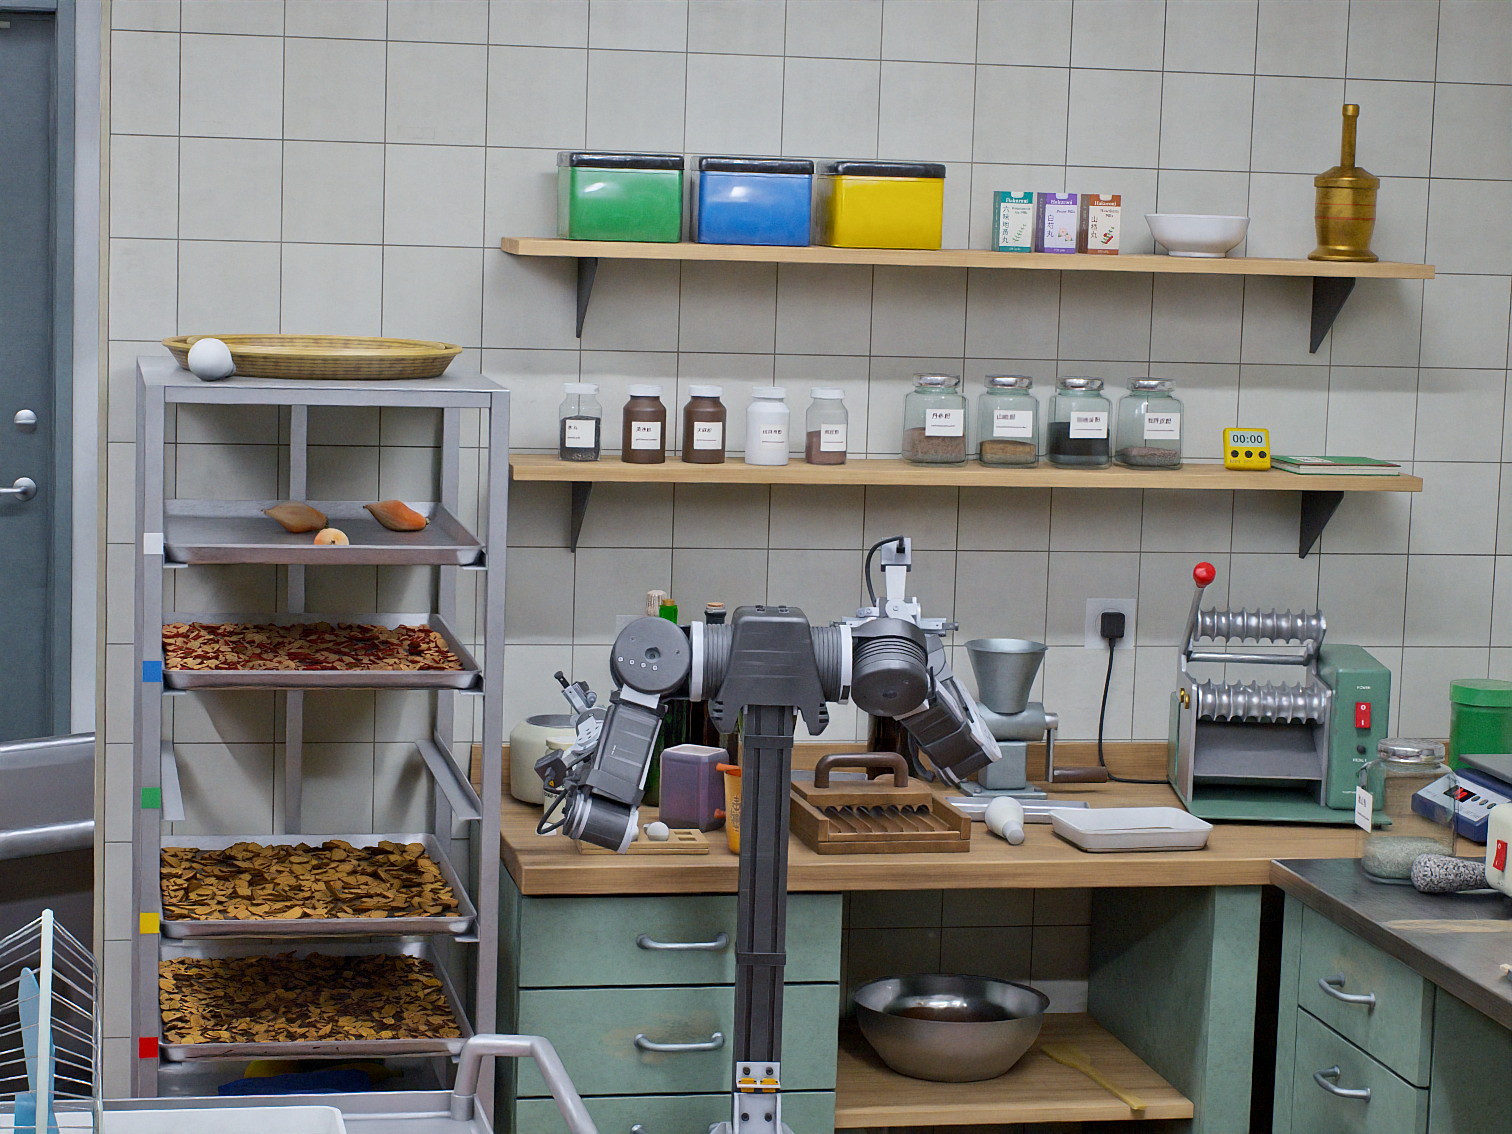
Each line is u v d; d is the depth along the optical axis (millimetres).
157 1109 3219
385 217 4959
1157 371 5235
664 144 5030
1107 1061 5030
